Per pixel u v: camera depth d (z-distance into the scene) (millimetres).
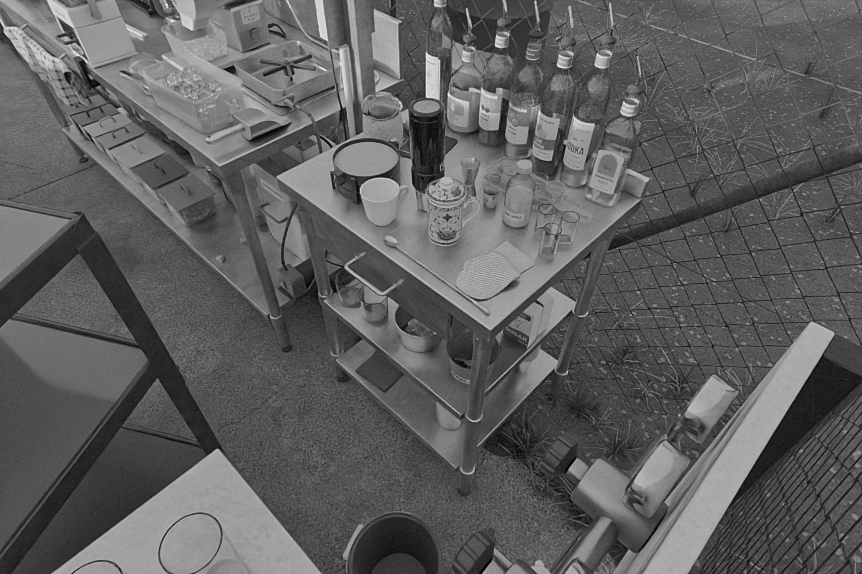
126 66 1749
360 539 1422
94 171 2816
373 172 1256
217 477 816
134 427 1640
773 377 418
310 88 1613
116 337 1265
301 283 1950
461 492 1707
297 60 1666
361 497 1706
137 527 769
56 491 1038
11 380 1198
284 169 1865
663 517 513
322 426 1866
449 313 1131
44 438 1107
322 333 2133
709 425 478
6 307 866
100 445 1122
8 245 920
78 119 2570
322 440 1832
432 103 1107
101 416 1139
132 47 1779
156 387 1967
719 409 476
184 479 814
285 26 1967
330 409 1910
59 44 1840
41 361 1230
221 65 1711
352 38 1441
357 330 1568
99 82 1750
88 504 1497
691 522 345
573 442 546
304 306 2225
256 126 1445
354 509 1681
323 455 1797
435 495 1711
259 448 1812
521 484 1737
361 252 1254
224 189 2300
